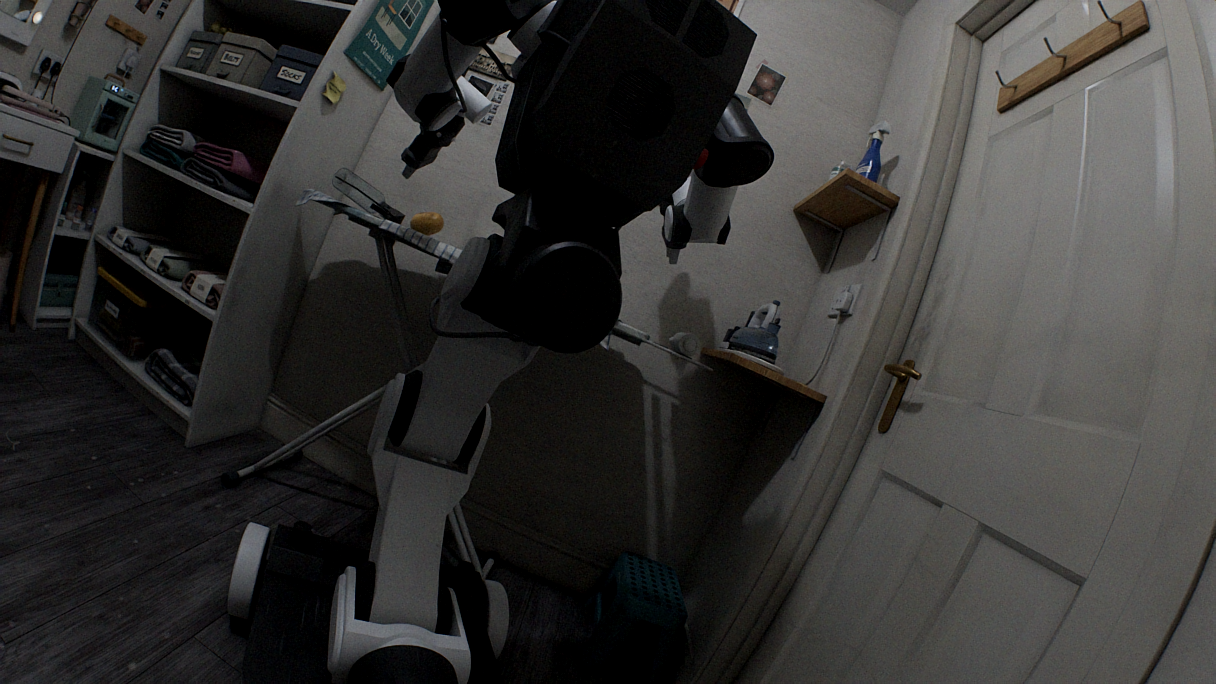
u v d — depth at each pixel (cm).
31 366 88.9
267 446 144.3
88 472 78.0
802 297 148.7
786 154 147.8
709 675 103.6
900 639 61.8
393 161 150.8
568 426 151.3
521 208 55.1
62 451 75.8
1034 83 70.9
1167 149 37.0
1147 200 41.0
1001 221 77.6
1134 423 37.8
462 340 71.4
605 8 47.6
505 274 51.1
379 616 61.6
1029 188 70.8
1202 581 17.0
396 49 138.2
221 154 121.7
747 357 116.8
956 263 89.5
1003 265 73.9
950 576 58.8
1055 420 51.6
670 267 149.5
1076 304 53.5
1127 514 33.8
